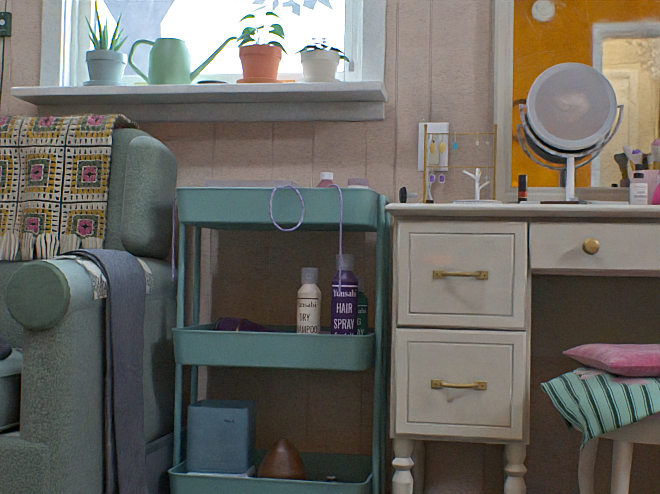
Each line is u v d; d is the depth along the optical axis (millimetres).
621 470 1551
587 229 1731
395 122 2239
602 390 1543
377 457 1981
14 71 2413
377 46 2238
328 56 2163
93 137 2169
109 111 2342
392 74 2243
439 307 1773
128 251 2133
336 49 2168
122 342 1798
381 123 2244
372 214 1969
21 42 2412
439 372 1769
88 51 2263
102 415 1775
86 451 1707
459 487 2183
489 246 1761
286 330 2242
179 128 2331
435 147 2114
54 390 1626
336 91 2127
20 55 2412
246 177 2297
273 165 2288
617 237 1721
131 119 2338
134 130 2200
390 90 2243
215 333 1955
